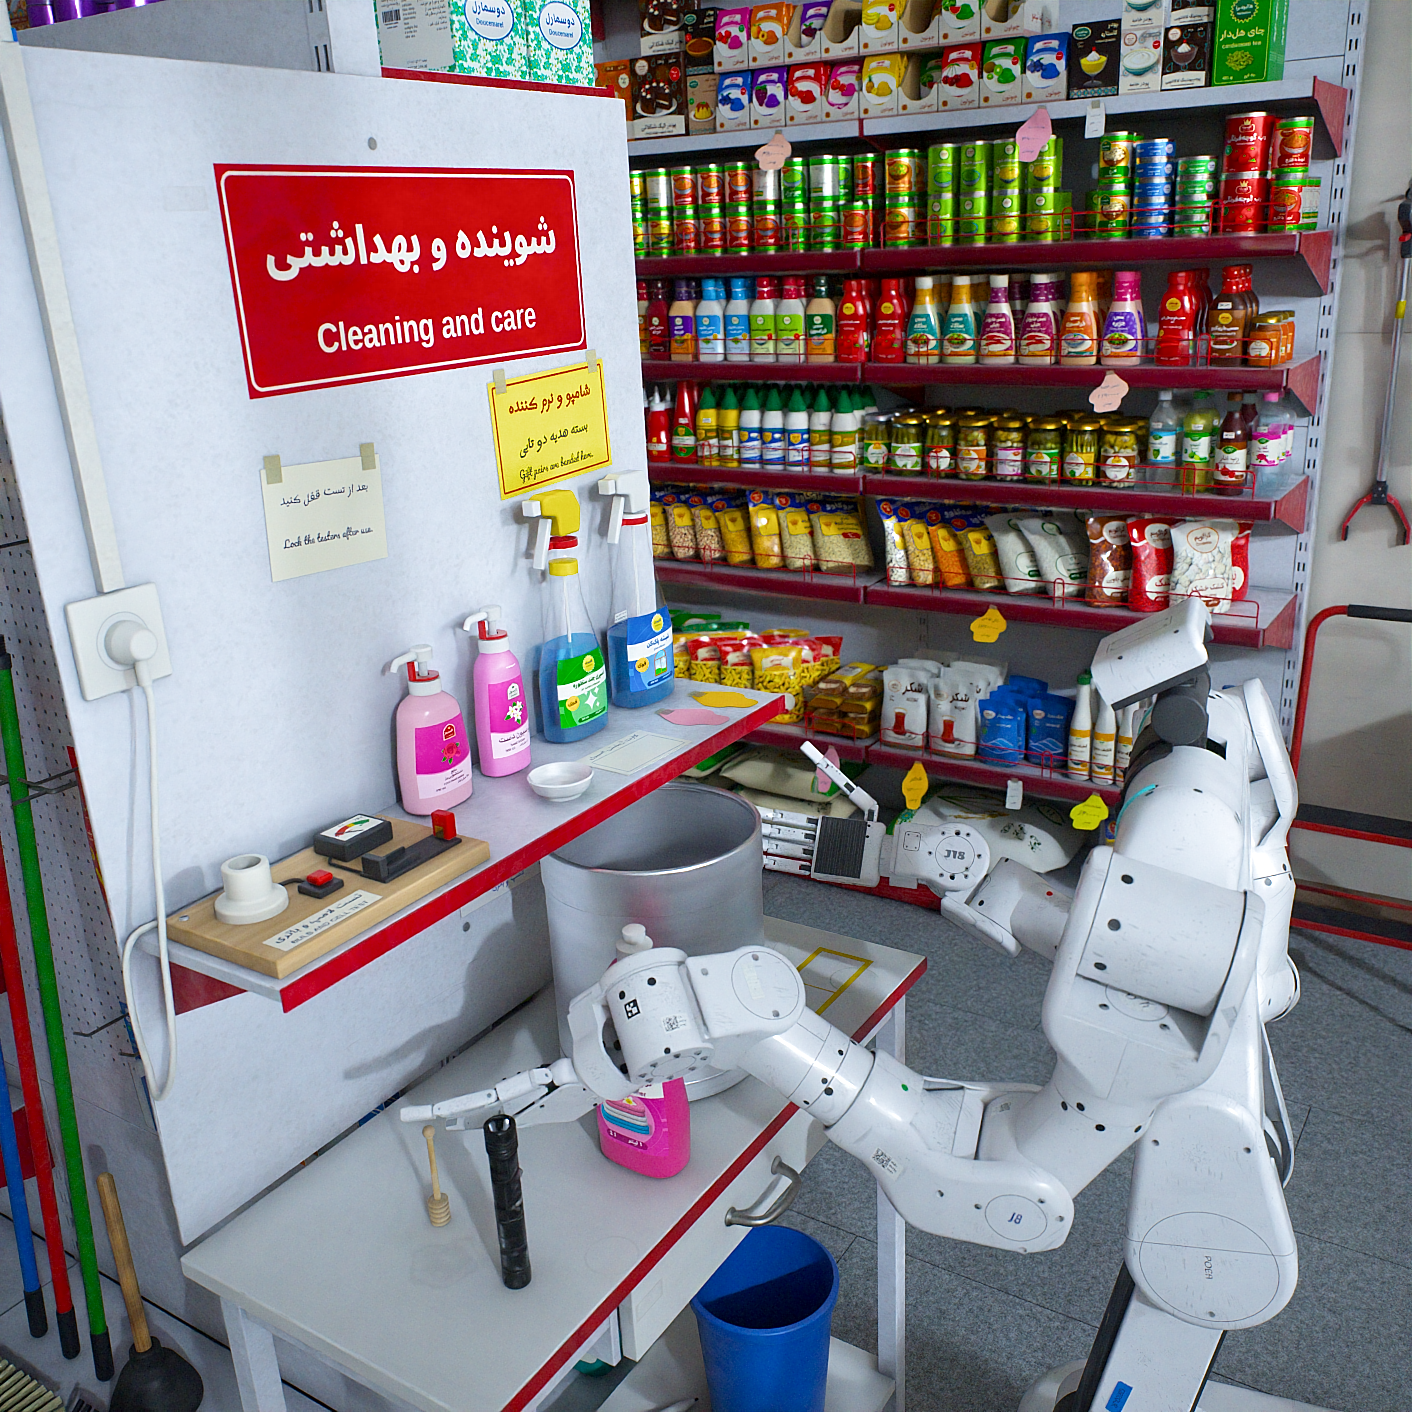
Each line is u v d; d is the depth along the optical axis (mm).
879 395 3764
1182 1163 1266
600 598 1721
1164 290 3279
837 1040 1200
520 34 1523
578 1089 1204
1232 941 1022
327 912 1188
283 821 1337
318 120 1253
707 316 3597
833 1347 2036
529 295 1528
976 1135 1201
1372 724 3380
